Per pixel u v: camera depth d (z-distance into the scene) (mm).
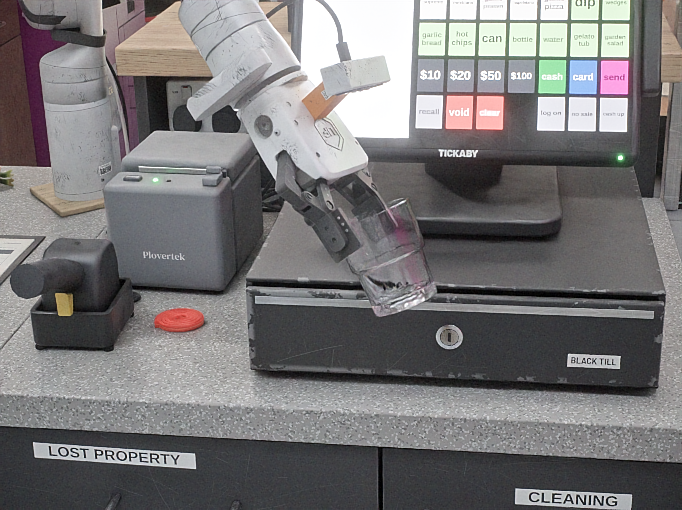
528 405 1189
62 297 1280
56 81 1672
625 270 1212
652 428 1149
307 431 1204
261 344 1231
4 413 1247
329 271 1228
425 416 1179
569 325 1175
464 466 1201
